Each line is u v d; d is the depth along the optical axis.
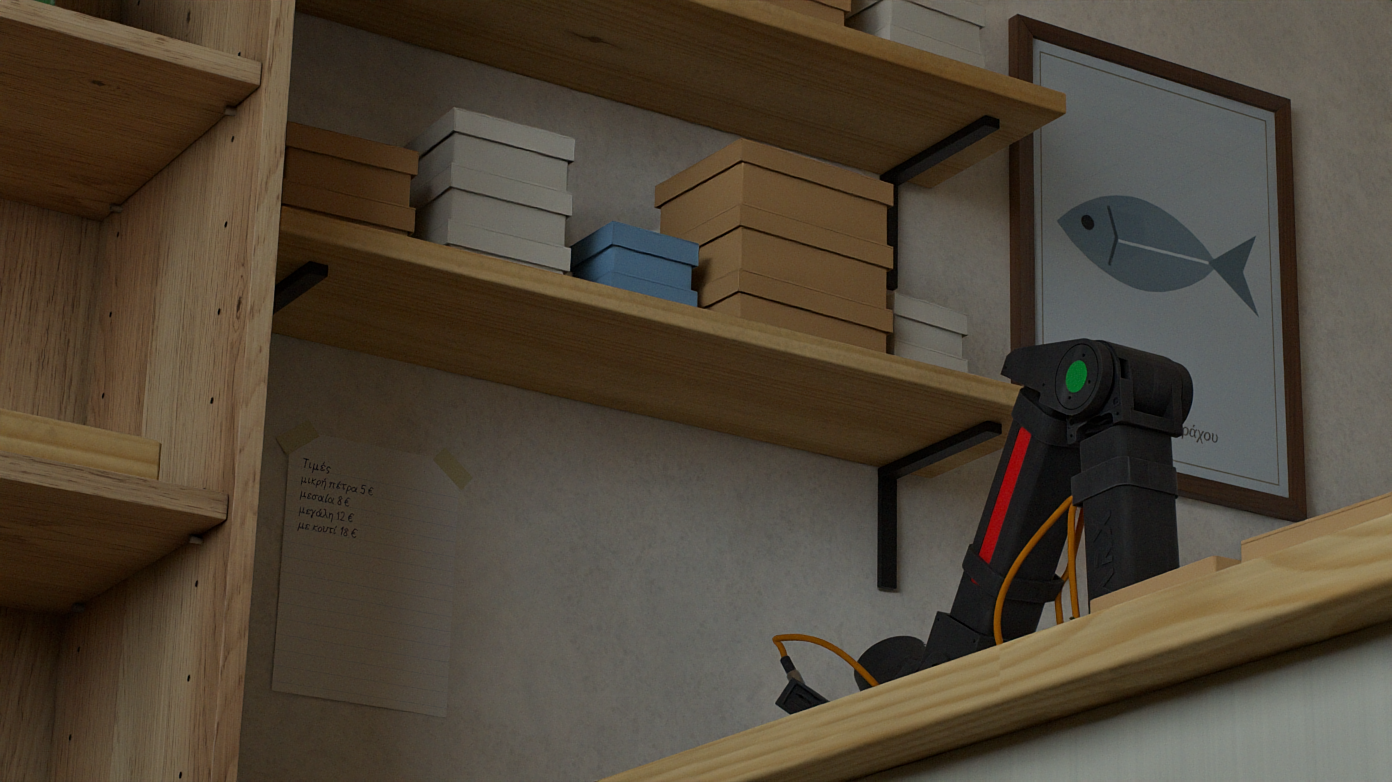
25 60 2.072
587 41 2.541
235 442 2.014
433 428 2.468
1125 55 2.973
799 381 2.487
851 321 2.515
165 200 2.224
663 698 2.514
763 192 2.501
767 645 2.584
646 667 2.514
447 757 2.394
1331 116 3.128
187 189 2.188
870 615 2.649
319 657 2.358
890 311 2.543
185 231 2.175
